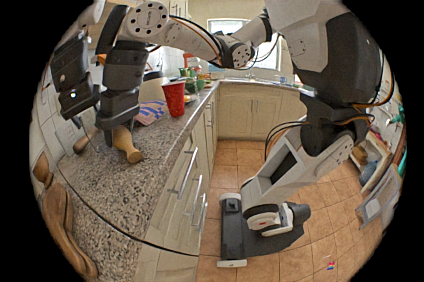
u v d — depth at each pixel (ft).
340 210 2.228
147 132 0.946
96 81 1.135
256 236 2.022
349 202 2.274
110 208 0.356
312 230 2.125
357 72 0.188
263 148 5.495
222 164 4.730
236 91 4.514
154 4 0.186
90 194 0.378
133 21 0.202
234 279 1.466
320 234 1.903
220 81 4.196
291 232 1.921
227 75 5.704
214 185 3.914
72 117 0.355
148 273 0.368
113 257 0.170
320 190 3.210
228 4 3.036
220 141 6.054
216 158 5.028
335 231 1.713
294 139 1.101
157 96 1.626
